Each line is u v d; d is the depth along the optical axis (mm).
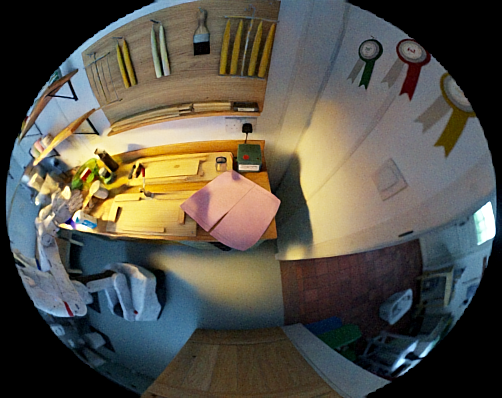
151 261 1205
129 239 1088
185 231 517
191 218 544
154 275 966
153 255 1239
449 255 659
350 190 395
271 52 263
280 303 1124
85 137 414
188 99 432
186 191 598
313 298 1149
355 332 574
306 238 719
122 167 667
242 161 609
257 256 1343
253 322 1013
